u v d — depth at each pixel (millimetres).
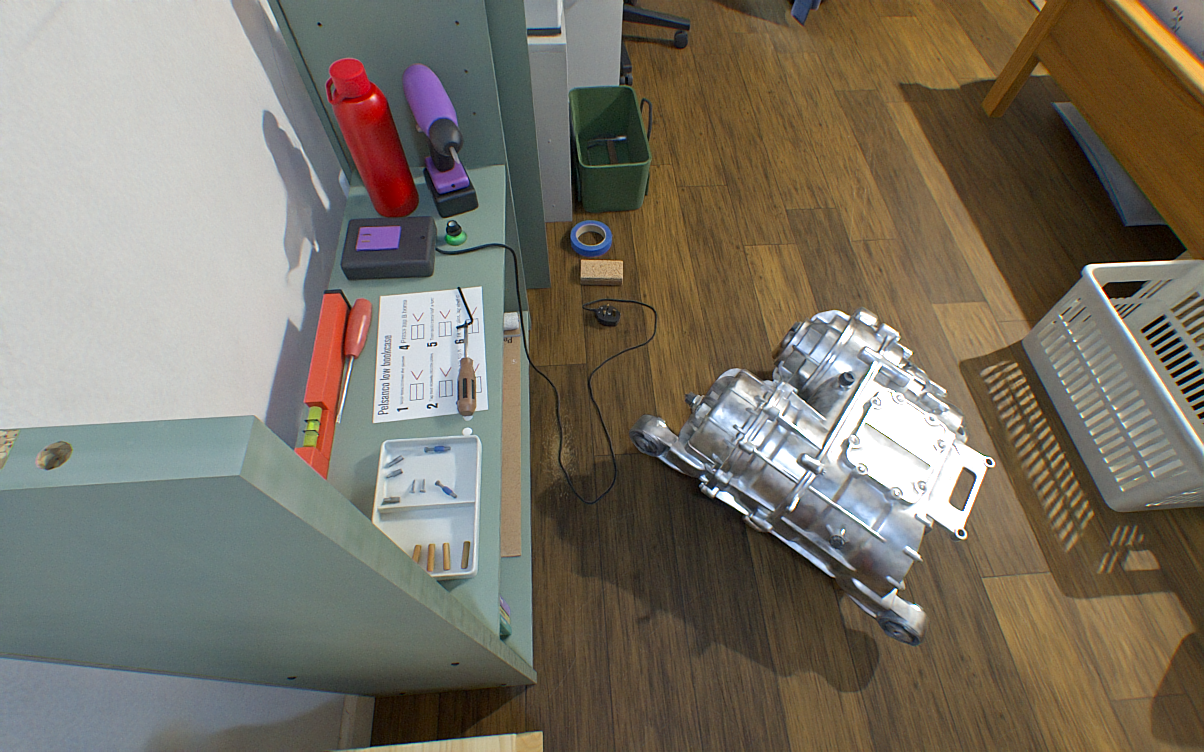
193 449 158
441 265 893
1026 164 1822
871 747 1016
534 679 1009
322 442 711
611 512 1215
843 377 1085
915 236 1648
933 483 1019
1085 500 1260
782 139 1847
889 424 1048
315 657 490
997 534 1216
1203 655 1108
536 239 1318
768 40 2132
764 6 2251
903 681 1070
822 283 1549
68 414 453
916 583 1160
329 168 996
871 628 1115
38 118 441
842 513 986
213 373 640
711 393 1119
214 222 657
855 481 1007
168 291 575
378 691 900
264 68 790
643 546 1181
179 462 156
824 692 1057
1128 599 1157
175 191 593
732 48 2099
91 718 459
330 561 236
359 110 775
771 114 1911
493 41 862
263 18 795
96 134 495
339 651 470
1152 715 1054
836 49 2115
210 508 174
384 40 817
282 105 836
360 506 699
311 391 722
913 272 1579
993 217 1697
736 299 1513
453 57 846
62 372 450
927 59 2100
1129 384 1410
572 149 1652
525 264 1407
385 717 1016
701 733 1019
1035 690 1069
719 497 1113
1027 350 1446
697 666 1072
